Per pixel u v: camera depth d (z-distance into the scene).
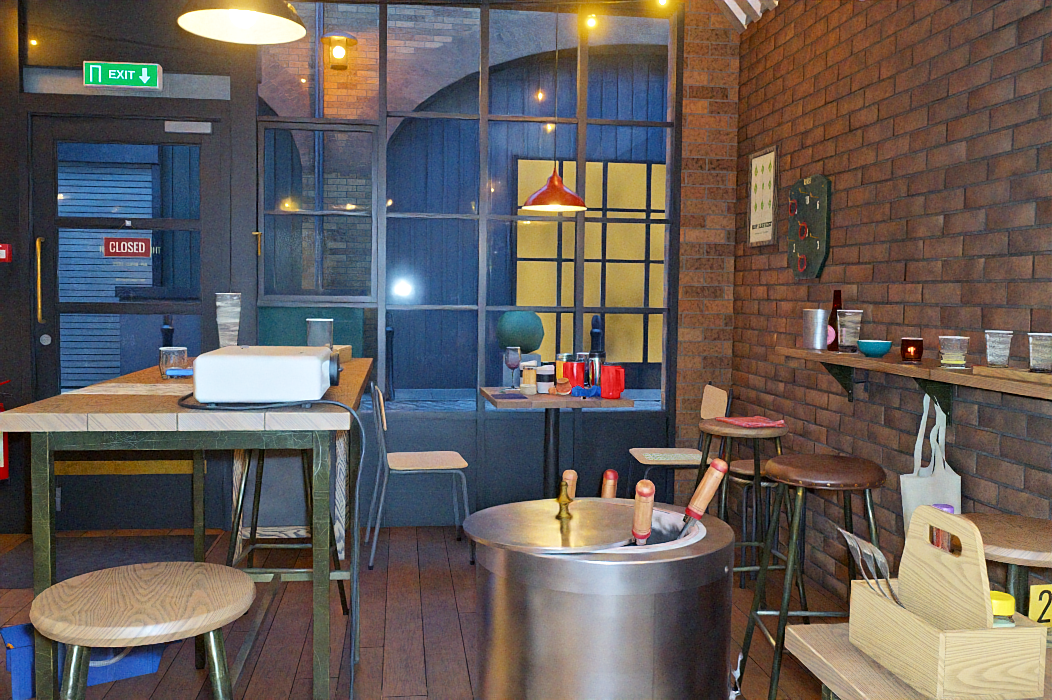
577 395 4.231
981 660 1.071
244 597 1.383
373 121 4.686
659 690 1.796
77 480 4.607
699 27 4.859
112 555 4.201
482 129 4.744
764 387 4.531
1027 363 2.623
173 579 1.459
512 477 4.886
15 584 3.766
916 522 1.220
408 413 4.778
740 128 4.885
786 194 4.283
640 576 1.770
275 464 4.233
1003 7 2.732
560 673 1.799
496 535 1.907
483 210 4.768
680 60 4.860
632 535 1.888
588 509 2.113
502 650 1.881
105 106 4.489
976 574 1.098
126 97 4.505
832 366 3.635
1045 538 1.780
